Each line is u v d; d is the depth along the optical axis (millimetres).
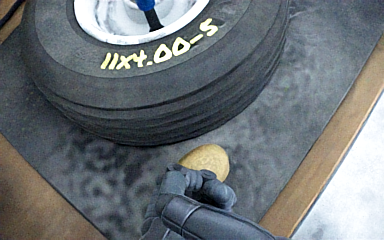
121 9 392
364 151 1192
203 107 318
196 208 201
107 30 381
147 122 320
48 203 386
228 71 301
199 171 251
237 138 375
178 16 375
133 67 307
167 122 319
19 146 415
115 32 378
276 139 367
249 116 382
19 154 417
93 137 403
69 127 413
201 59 300
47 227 375
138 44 329
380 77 379
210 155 323
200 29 314
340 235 1101
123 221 360
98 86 307
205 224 194
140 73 303
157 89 299
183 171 244
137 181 374
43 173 396
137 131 335
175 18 374
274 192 347
